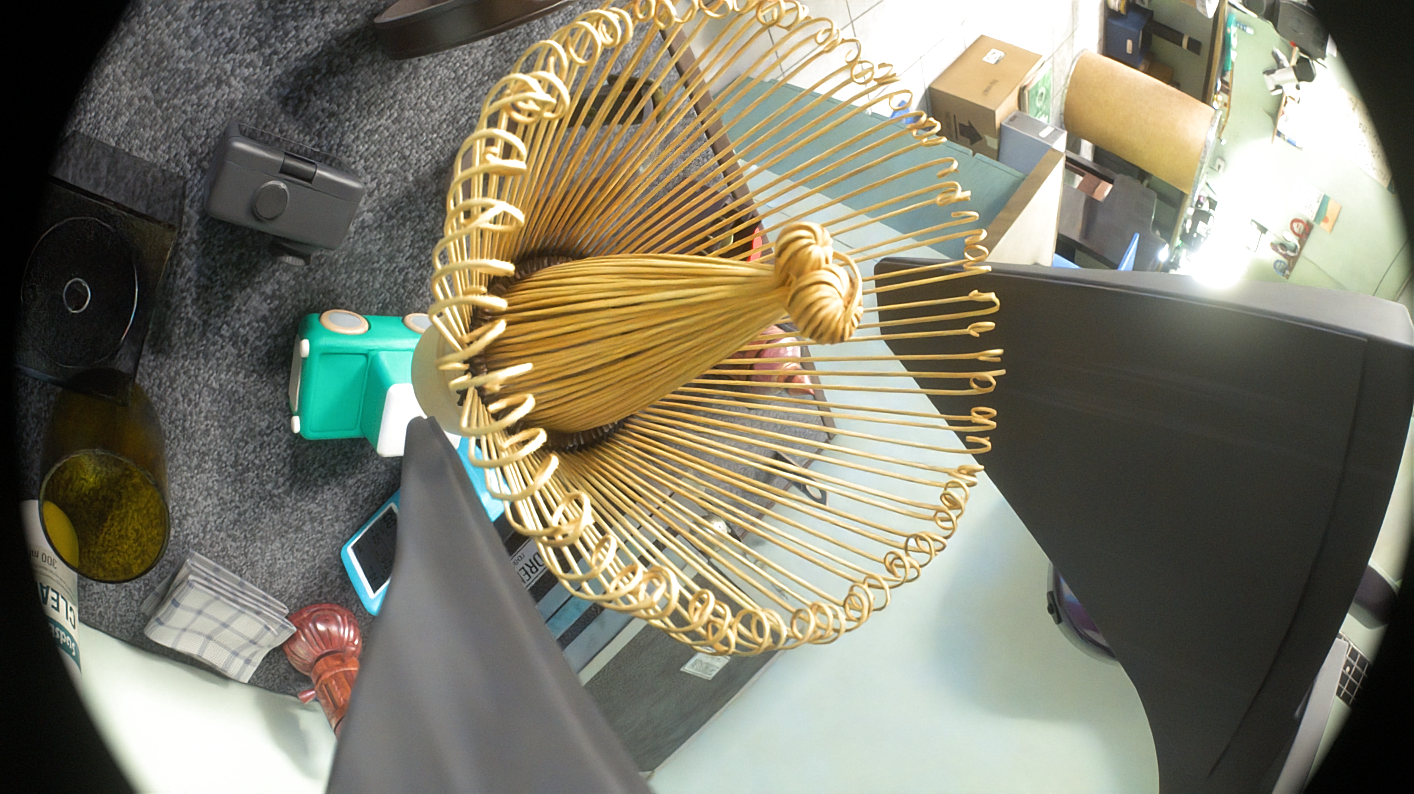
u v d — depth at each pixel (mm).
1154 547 65
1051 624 647
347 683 347
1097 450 69
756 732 695
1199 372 55
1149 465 63
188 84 176
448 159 303
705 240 399
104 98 142
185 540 277
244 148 181
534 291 83
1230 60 2378
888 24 1678
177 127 183
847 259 55
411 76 261
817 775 648
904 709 658
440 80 274
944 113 2052
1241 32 2417
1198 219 3717
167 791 195
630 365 70
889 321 84
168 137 181
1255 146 2983
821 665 714
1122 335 62
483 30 191
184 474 263
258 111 212
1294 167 2766
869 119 1224
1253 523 52
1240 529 54
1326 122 2254
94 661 211
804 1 1420
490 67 289
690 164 425
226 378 264
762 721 700
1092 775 538
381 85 253
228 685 335
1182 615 63
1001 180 1053
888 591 58
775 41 1442
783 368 444
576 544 59
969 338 80
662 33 348
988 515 737
